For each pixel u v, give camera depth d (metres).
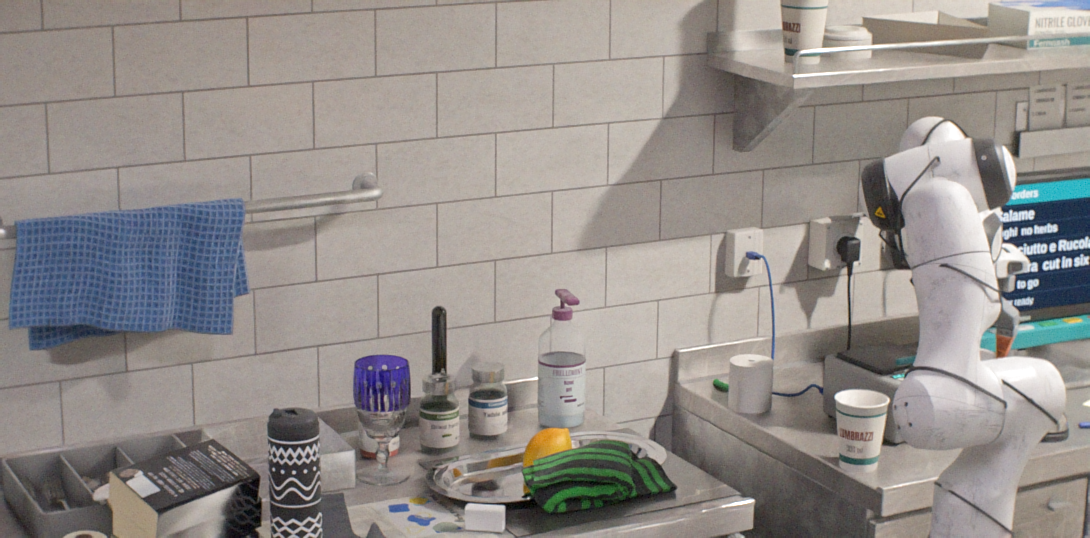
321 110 3.101
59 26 2.877
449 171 3.229
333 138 3.121
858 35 3.363
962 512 2.659
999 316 3.282
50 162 2.917
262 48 3.032
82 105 2.920
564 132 3.312
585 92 3.313
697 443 3.477
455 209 3.250
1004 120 3.752
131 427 3.072
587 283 3.399
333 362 3.209
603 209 3.381
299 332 3.169
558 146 3.312
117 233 2.897
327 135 3.115
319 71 3.084
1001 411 2.621
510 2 3.211
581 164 3.341
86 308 2.914
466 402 3.323
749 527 2.963
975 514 2.654
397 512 2.910
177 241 2.962
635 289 3.447
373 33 3.112
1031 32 3.508
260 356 3.147
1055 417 2.673
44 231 2.856
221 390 3.129
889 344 3.355
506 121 3.257
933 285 2.660
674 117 3.405
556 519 2.885
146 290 2.948
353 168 3.149
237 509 2.674
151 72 2.959
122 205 2.984
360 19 3.096
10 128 2.877
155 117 2.977
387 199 3.189
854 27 3.411
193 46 2.980
